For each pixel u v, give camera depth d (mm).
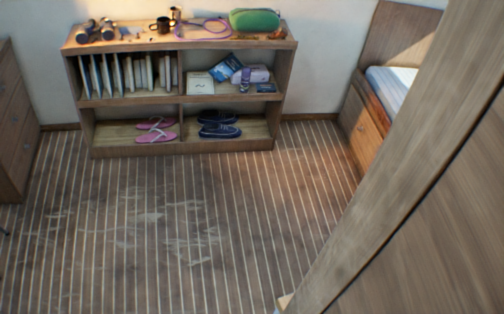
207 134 2225
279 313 852
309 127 2551
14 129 1783
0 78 1598
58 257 1711
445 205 222
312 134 2508
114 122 2280
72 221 1862
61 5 1642
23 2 1570
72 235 1807
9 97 1716
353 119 2339
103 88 1945
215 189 2119
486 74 175
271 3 1861
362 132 2227
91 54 1668
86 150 2203
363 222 335
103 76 1888
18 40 1725
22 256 1675
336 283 399
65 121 2235
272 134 2294
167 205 2011
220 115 2311
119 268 1727
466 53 189
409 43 2161
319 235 1984
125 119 2308
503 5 154
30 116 2023
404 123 263
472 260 194
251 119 2426
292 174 2254
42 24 1694
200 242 1883
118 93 1934
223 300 1686
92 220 1885
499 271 170
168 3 1767
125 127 2261
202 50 2026
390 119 1981
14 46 1745
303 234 1979
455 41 197
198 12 1838
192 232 1917
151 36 1697
